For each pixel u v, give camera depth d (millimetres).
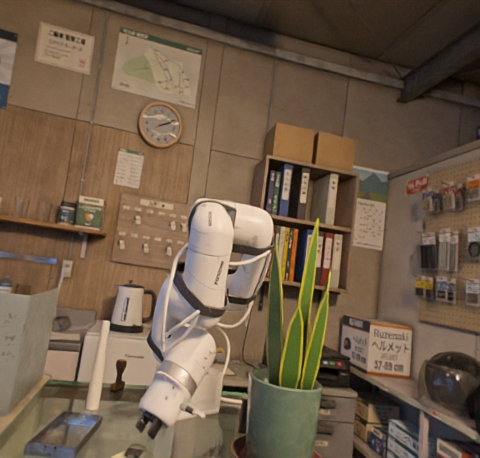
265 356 2392
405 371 2242
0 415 712
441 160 2254
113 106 2371
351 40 2627
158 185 2393
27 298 734
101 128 2346
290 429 610
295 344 625
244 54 2582
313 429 631
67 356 1802
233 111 2536
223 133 2510
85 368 1774
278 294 644
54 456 589
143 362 1829
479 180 1864
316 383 684
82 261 2266
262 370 721
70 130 2306
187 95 2474
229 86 2543
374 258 2677
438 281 2016
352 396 2087
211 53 2529
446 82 2914
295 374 629
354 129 2718
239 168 2516
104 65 2378
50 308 903
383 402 2272
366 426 2201
